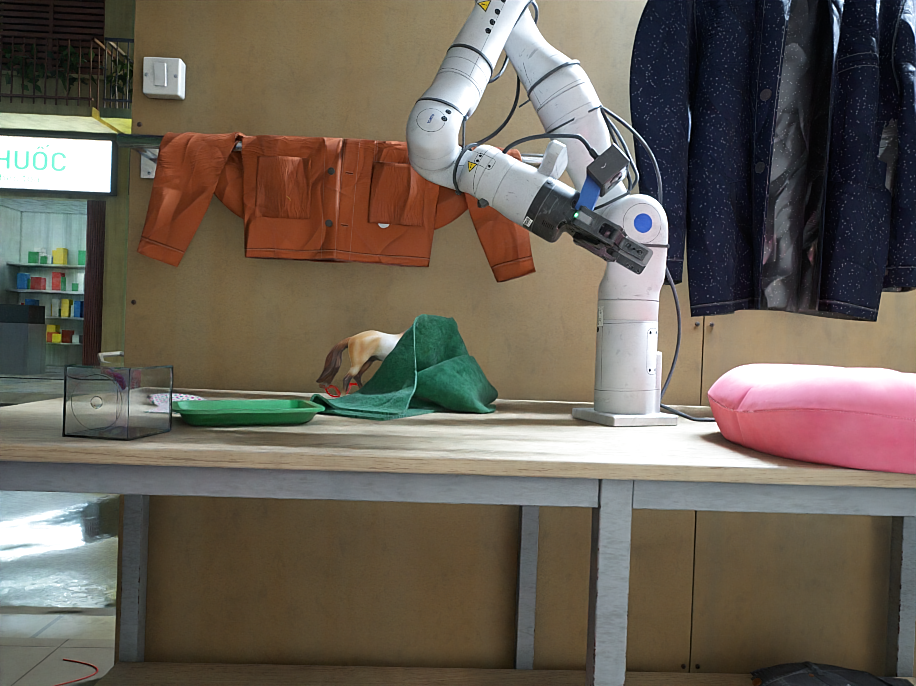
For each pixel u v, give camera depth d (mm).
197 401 906
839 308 1236
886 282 1273
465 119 893
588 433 889
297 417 862
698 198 1252
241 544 1352
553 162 850
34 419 827
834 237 1254
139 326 1340
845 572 1397
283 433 789
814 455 709
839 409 676
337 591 1360
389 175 1224
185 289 1342
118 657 1346
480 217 1239
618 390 1001
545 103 1007
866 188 1238
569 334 1371
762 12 1230
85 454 661
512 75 1360
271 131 1345
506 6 947
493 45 941
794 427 715
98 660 1721
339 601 1360
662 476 681
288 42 1344
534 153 1252
